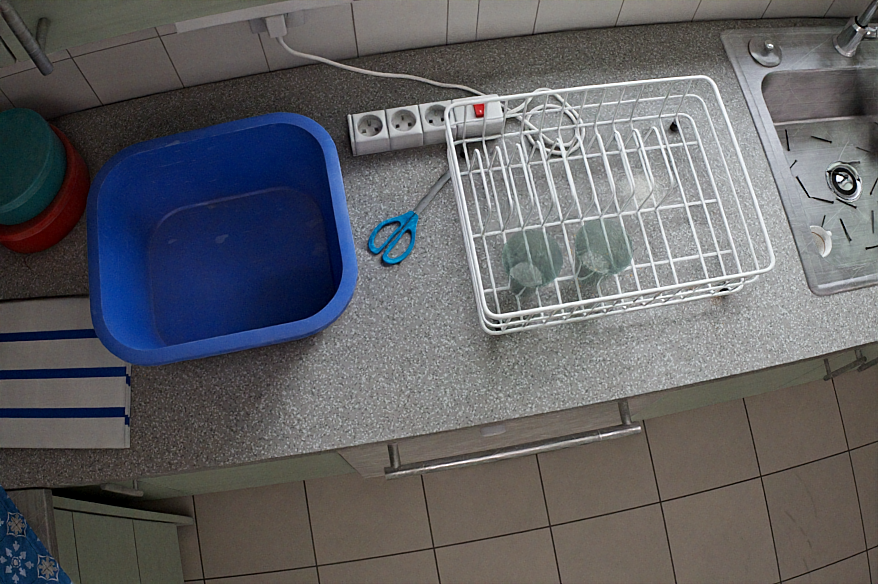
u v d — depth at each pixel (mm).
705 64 1240
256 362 1071
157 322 1083
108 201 1010
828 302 1109
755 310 1104
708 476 1916
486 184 1161
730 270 1123
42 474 1012
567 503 1895
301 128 1020
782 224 1149
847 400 1979
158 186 1079
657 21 1266
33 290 1100
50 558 973
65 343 1068
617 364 1076
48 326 1076
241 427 1042
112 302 969
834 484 1904
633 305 1104
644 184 1165
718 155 1184
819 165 1376
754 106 1212
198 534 1855
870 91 1332
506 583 1831
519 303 1079
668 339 1088
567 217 1146
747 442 1943
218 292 1098
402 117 1153
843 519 1873
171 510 1872
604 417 1474
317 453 1053
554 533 1871
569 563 1847
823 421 1960
